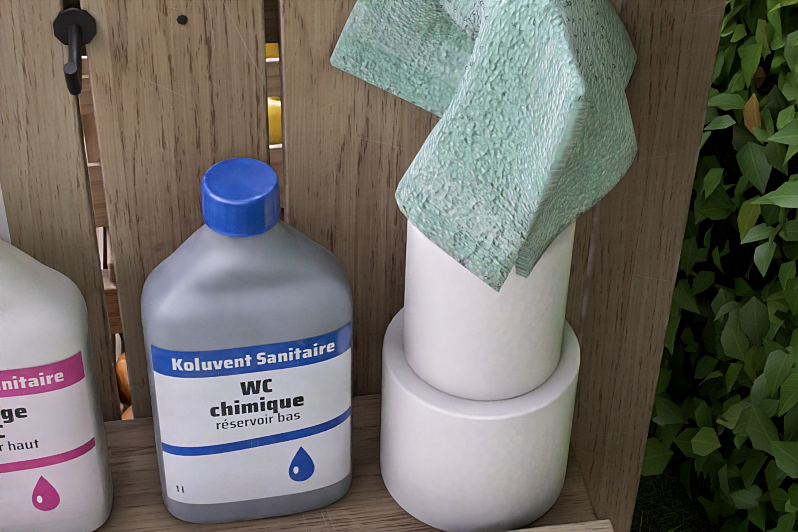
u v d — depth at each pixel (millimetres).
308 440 851
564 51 651
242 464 852
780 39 1454
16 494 838
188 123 818
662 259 935
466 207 710
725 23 1555
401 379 840
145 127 815
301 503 883
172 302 782
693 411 1901
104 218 1046
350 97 824
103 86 795
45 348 777
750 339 1591
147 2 768
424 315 809
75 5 782
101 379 926
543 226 740
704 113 869
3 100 790
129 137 818
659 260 935
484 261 727
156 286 792
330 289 796
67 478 838
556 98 658
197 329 784
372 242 892
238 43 791
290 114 825
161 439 842
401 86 812
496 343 800
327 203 868
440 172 706
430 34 797
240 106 816
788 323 1552
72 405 807
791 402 1401
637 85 848
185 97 807
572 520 893
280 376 814
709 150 1944
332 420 848
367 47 799
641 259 932
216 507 871
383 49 801
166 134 820
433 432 836
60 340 779
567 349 862
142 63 790
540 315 799
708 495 2038
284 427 840
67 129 808
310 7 785
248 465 853
